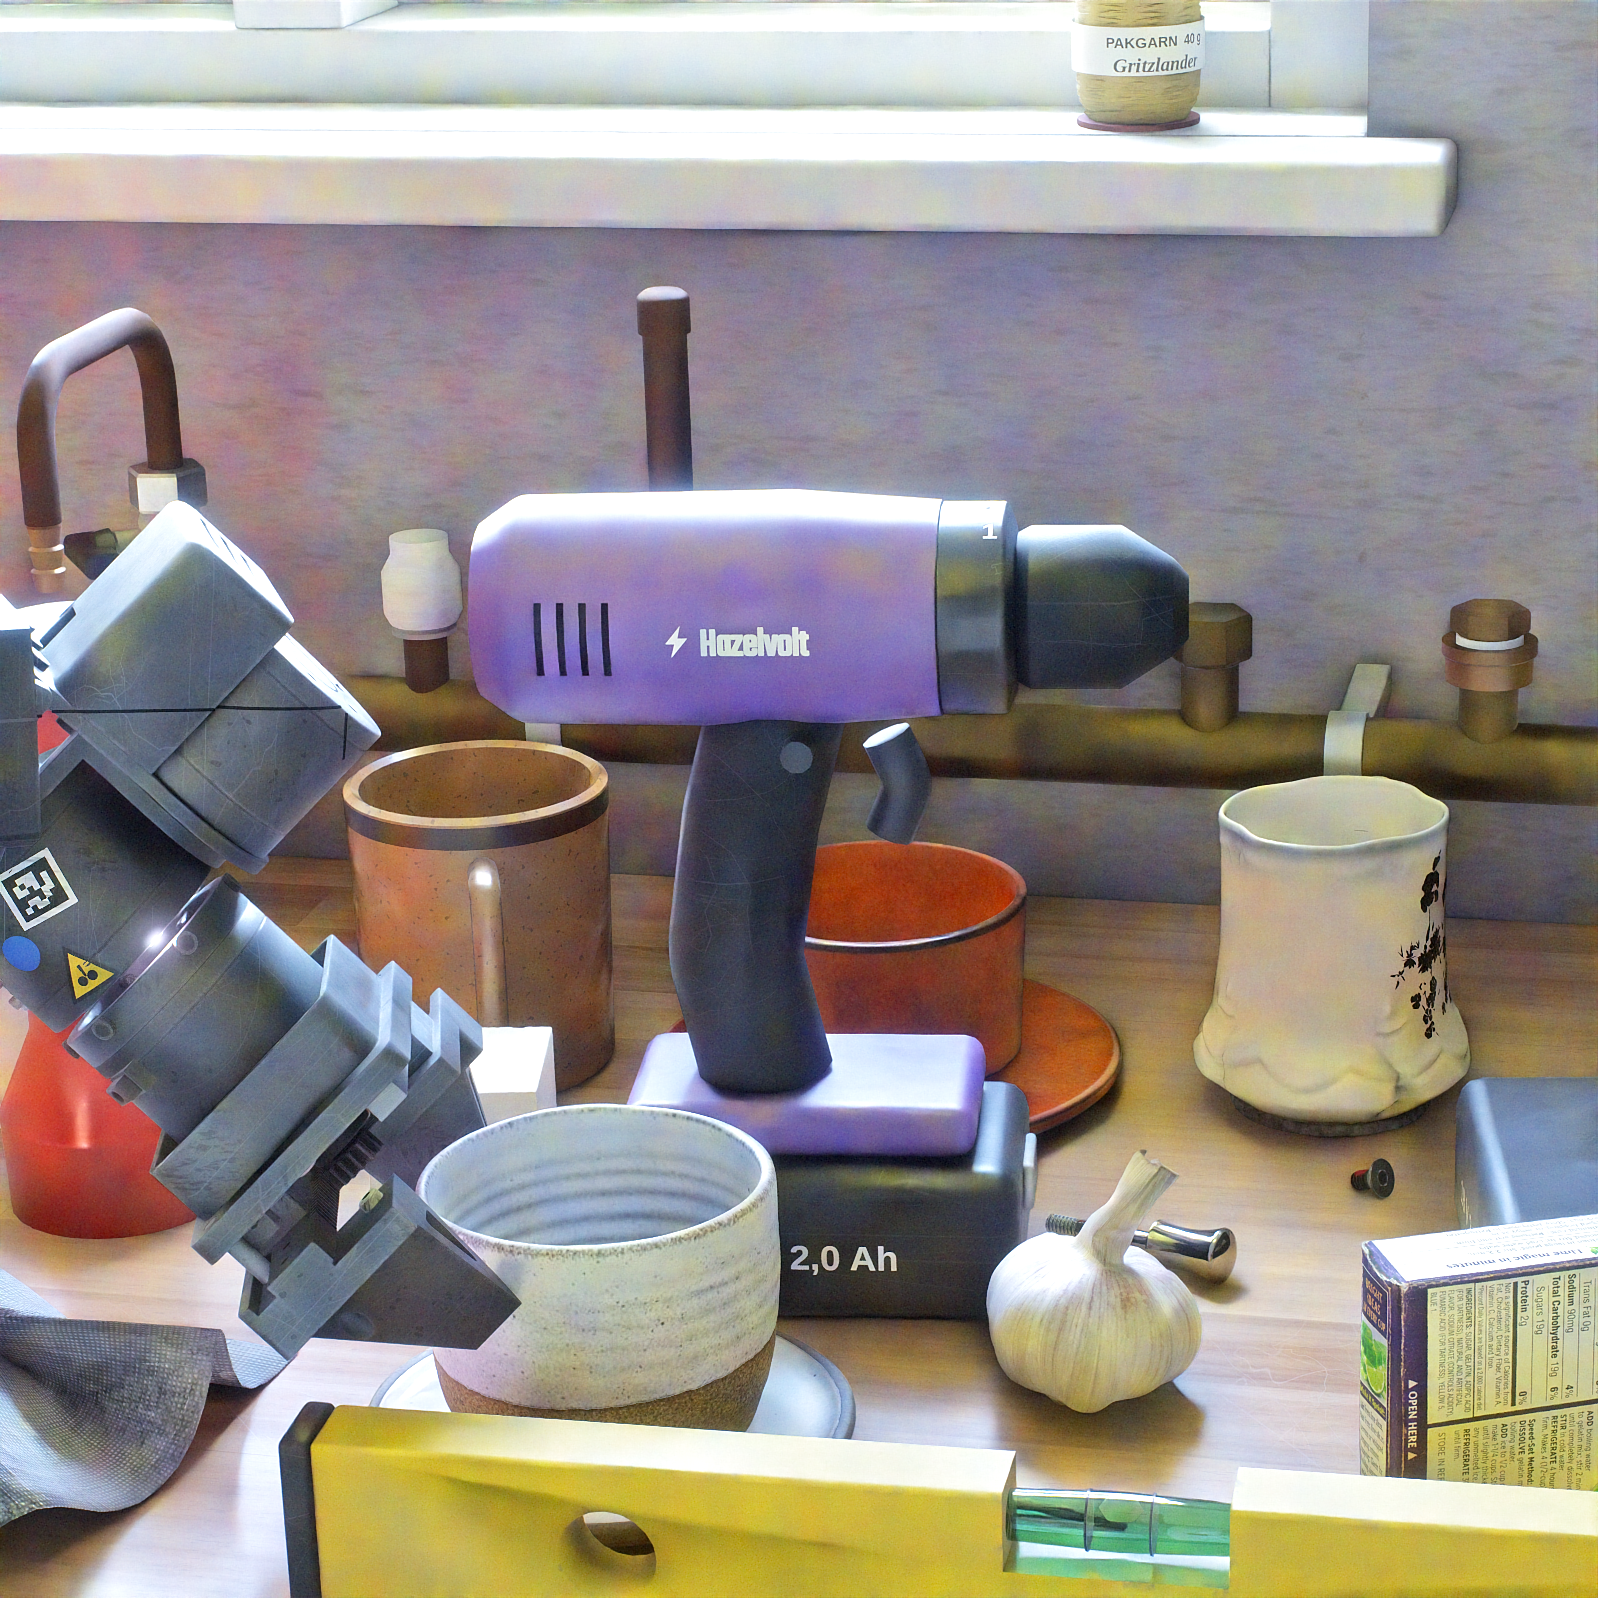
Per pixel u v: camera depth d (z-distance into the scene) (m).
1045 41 1.372
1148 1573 0.897
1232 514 1.349
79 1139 1.146
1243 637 1.269
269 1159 0.954
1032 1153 1.100
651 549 1.034
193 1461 1.023
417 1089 0.984
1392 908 1.173
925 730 1.298
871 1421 1.032
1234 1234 1.133
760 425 1.379
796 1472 0.907
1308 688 1.362
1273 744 1.271
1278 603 1.355
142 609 0.942
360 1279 0.932
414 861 1.213
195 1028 0.963
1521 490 1.322
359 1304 0.939
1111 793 1.392
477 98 1.429
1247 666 1.365
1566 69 1.274
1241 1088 1.193
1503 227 1.295
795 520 1.036
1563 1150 1.071
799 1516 0.906
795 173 1.296
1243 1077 1.192
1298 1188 1.162
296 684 0.954
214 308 1.415
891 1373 1.057
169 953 0.961
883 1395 1.045
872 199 1.292
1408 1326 0.937
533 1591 0.928
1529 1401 0.950
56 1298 1.119
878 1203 1.072
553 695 1.046
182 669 0.945
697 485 1.392
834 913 1.271
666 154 1.308
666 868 1.443
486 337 1.393
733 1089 1.087
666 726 1.319
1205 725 1.276
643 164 1.307
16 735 0.929
